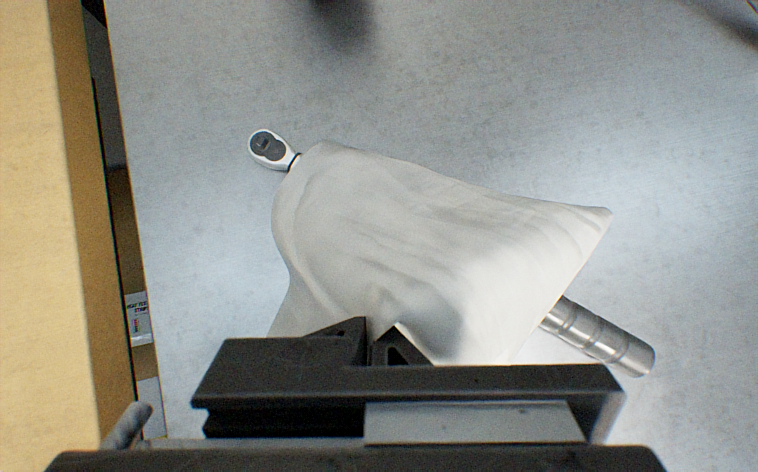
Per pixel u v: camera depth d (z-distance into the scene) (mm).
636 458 55
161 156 241
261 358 76
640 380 240
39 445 213
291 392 68
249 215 239
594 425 71
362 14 264
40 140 238
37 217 231
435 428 63
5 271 225
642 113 267
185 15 256
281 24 259
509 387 67
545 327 221
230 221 238
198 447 66
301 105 252
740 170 265
